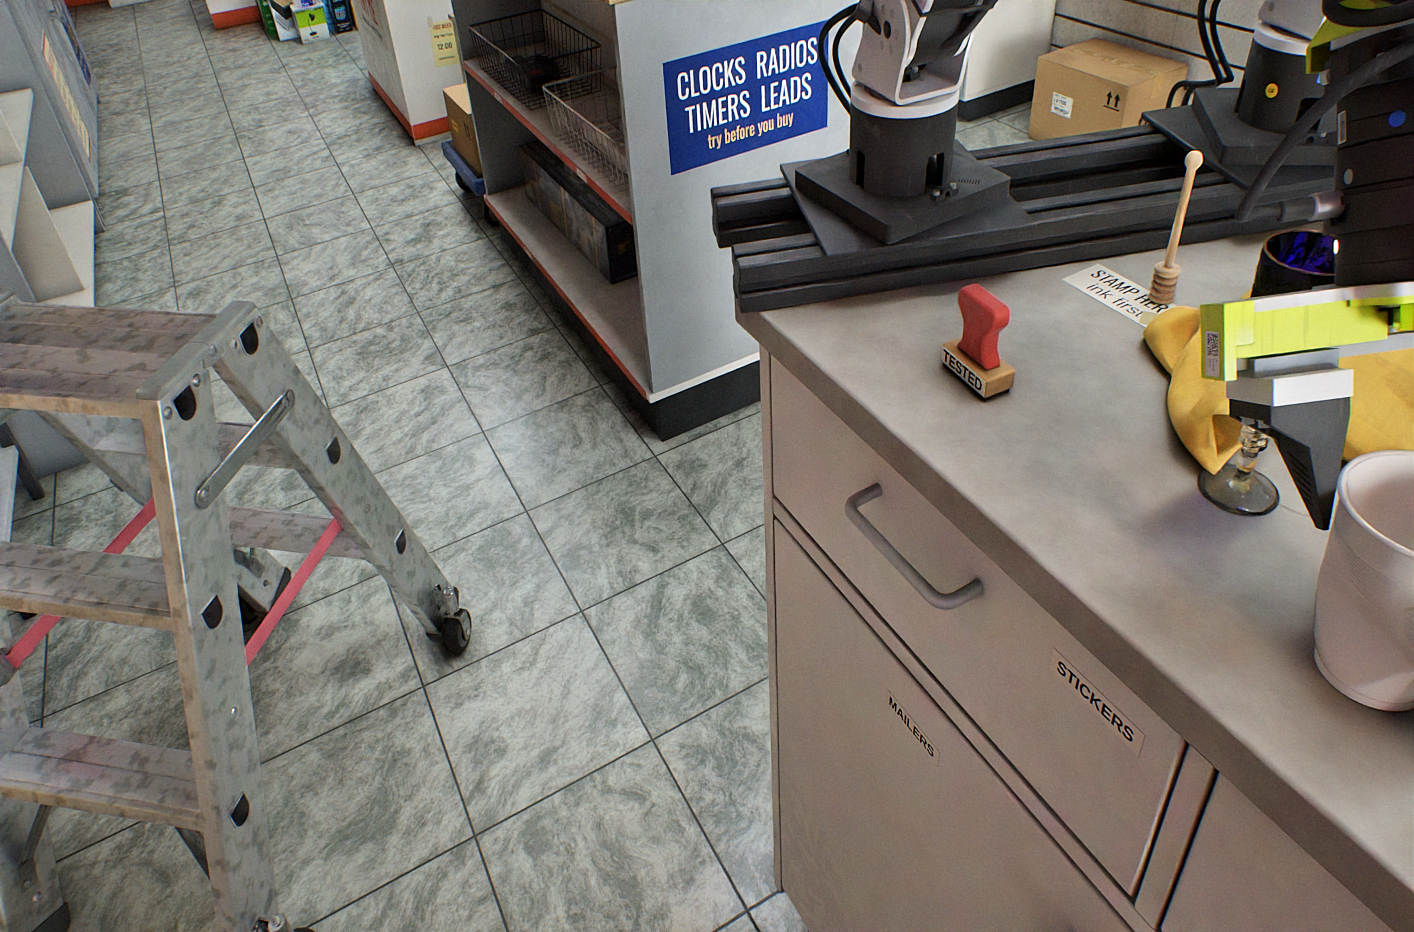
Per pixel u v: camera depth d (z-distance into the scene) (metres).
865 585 0.832
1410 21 0.416
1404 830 0.434
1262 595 0.543
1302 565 0.557
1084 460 0.641
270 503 2.221
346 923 1.445
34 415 2.287
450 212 3.385
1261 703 0.489
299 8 5.139
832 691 0.966
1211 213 0.845
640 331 2.397
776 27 1.916
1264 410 0.447
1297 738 0.473
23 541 2.179
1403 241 0.427
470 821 1.561
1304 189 0.840
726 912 1.418
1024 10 3.550
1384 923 0.457
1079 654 0.598
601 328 2.421
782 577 0.995
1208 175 0.856
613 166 2.172
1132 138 0.930
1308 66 0.462
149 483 1.574
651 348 2.124
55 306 1.303
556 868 1.489
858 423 0.721
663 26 1.797
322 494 1.436
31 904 1.406
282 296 2.996
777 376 0.866
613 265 2.561
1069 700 0.621
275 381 1.290
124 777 1.303
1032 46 3.650
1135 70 3.180
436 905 1.457
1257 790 0.475
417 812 1.581
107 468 1.499
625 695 1.734
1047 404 0.691
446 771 1.637
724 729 1.663
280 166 3.843
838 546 0.857
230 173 3.823
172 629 1.173
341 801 1.606
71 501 2.279
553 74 2.622
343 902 1.470
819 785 1.079
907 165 0.802
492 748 1.666
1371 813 0.441
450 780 1.623
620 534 2.058
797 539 0.935
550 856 1.505
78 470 2.372
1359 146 0.436
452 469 2.270
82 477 2.349
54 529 2.204
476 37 2.859
